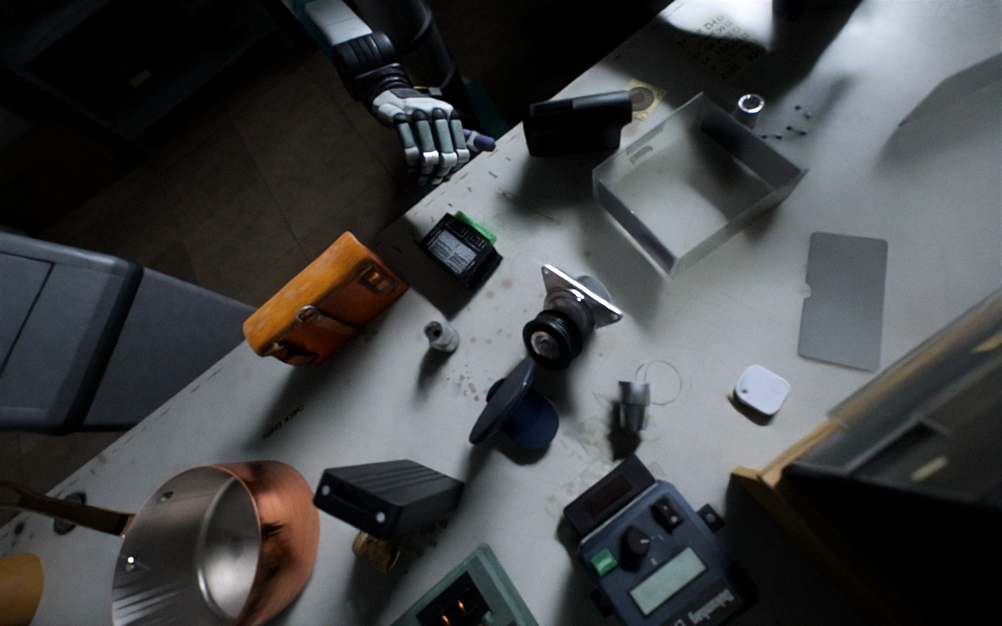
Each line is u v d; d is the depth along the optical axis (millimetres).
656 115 507
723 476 369
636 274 449
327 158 1703
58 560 526
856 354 373
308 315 420
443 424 452
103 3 1565
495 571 367
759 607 335
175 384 954
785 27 499
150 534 428
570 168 514
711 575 314
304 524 425
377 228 1514
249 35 1898
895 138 425
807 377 377
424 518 334
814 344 384
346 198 1602
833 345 380
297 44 2017
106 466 554
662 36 543
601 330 440
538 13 1514
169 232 1815
